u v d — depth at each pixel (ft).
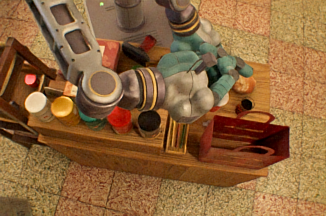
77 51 1.564
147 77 1.628
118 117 2.721
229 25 7.002
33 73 4.274
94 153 3.670
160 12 5.917
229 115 3.630
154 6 5.970
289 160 5.847
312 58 6.788
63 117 2.710
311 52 6.852
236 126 2.985
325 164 5.842
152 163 3.690
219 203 5.490
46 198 5.371
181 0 2.052
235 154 2.788
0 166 5.537
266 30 7.011
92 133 3.004
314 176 5.741
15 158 5.614
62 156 5.683
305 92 6.437
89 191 5.466
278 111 6.233
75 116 2.873
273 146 3.091
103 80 1.500
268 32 6.992
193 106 1.715
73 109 2.763
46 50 6.542
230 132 3.220
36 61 3.466
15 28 6.745
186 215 5.387
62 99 2.762
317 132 6.096
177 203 5.462
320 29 7.140
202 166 3.387
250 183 5.650
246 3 7.299
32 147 5.715
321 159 5.878
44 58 6.463
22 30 6.728
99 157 3.947
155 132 2.787
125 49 3.692
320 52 6.870
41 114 2.785
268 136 3.158
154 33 5.713
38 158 5.641
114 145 3.279
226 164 3.358
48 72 3.881
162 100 1.682
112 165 4.583
